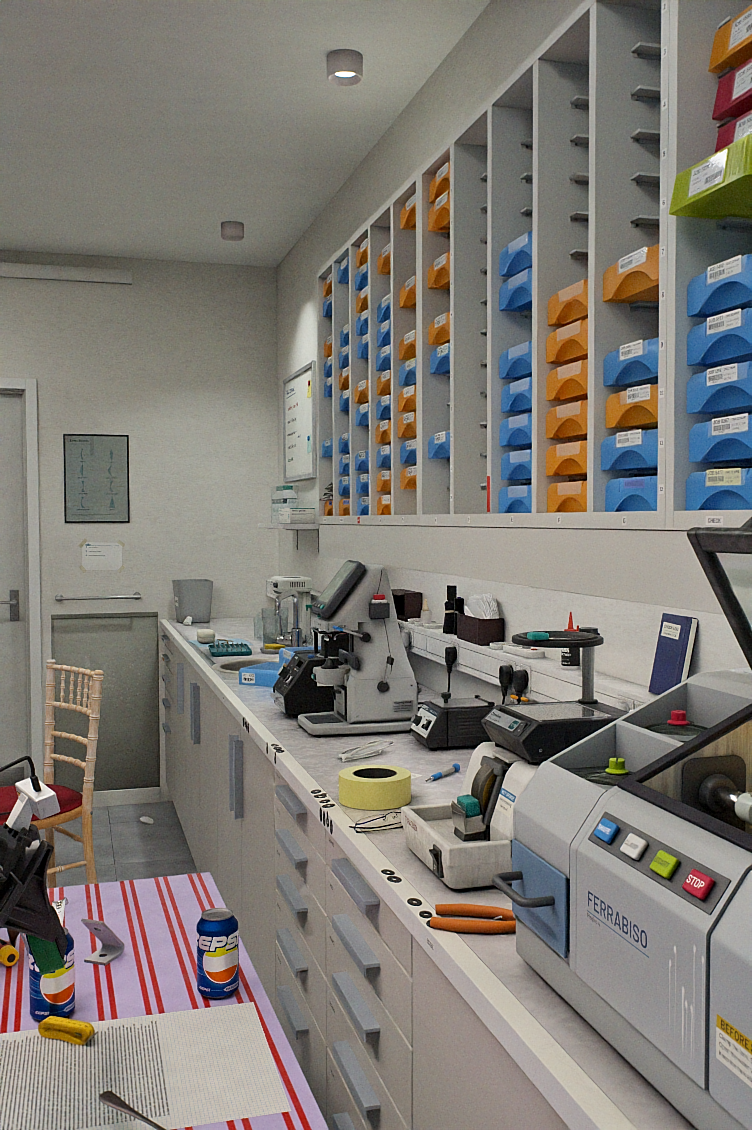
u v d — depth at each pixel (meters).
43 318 5.033
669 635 1.817
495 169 1.894
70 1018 1.508
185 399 5.232
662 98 1.343
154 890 2.027
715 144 1.330
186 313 5.216
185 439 5.239
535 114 1.710
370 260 2.664
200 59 2.922
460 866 1.387
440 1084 1.297
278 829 2.216
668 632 1.821
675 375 1.327
